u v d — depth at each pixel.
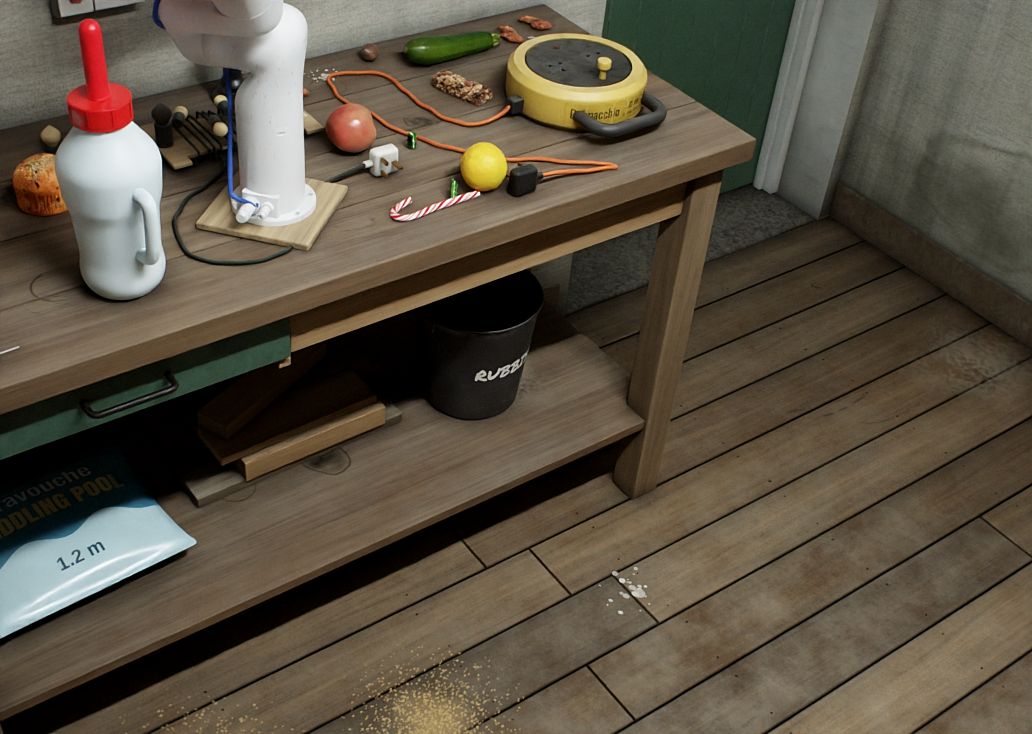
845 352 3.131
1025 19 2.924
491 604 2.440
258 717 2.210
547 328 2.758
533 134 2.121
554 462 2.436
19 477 2.307
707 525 2.648
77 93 1.549
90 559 2.077
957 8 3.064
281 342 1.833
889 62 3.282
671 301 2.346
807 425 2.909
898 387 3.039
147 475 2.333
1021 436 2.930
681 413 2.911
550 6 2.555
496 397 2.478
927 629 2.477
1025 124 3.013
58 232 1.808
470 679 2.302
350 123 1.977
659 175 2.062
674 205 2.213
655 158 2.087
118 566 2.091
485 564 2.517
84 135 1.547
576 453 2.464
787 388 3.008
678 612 2.459
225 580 2.155
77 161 1.552
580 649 2.371
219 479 2.307
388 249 1.832
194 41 1.671
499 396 2.481
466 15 2.442
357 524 2.275
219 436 2.303
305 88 2.191
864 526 2.671
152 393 1.699
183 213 1.867
